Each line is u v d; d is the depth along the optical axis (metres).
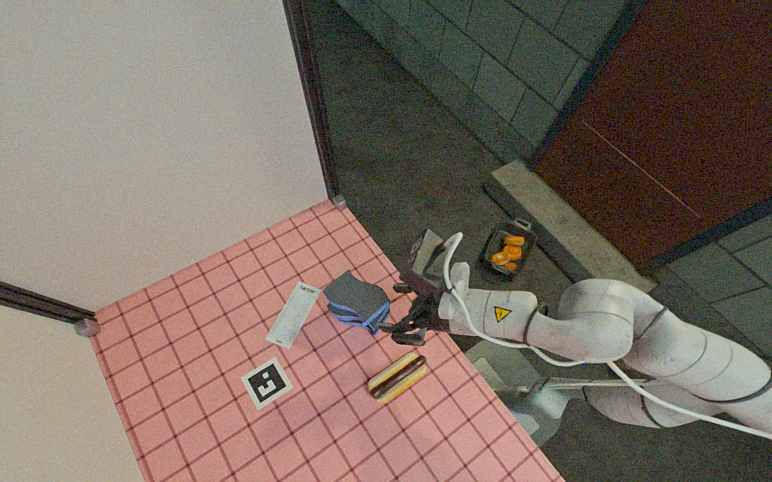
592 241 1.425
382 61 2.028
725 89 0.873
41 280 0.452
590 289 0.272
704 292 1.227
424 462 0.496
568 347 0.273
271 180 0.549
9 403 0.358
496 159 1.753
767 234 0.981
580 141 1.290
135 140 0.377
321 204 0.676
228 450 0.487
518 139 1.571
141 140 0.380
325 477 0.481
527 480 0.495
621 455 1.197
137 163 0.399
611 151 1.205
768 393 0.241
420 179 1.666
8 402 0.358
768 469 1.208
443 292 0.323
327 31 2.118
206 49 0.345
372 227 1.532
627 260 1.396
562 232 1.435
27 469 0.335
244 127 0.442
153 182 0.431
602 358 0.258
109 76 0.317
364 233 0.654
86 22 0.279
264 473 0.478
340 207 0.659
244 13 0.339
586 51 1.124
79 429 0.419
